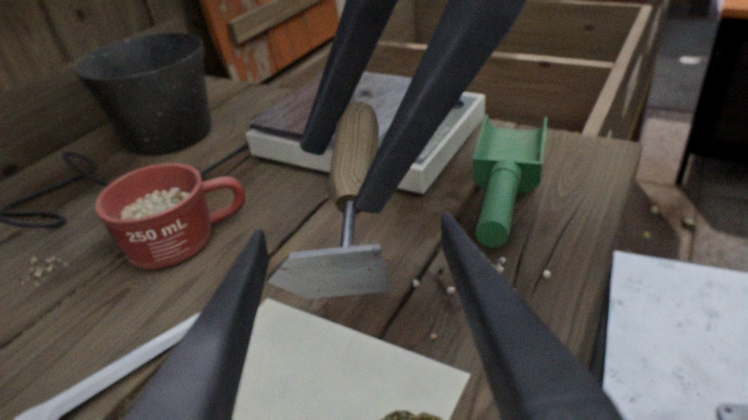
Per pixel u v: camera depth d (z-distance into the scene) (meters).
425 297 0.409
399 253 0.452
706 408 0.480
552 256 0.431
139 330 0.410
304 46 0.973
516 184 0.466
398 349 0.370
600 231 0.450
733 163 1.966
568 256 0.429
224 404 0.136
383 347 0.373
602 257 0.425
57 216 0.540
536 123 0.965
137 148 0.627
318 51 1.036
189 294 0.437
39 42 0.663
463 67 0.223
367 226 0.486
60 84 0.650
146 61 0.675
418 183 0.500
